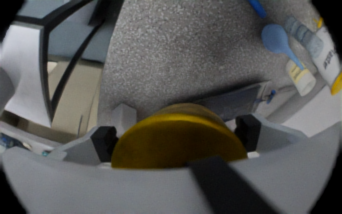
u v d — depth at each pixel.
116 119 0.296
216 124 0.055
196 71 0.259
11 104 0.227
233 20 0.171
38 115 0.297
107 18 0.863
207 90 0.308
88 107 0.853
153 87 0.284
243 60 0.240
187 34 0.193
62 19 0.187
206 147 0.056
